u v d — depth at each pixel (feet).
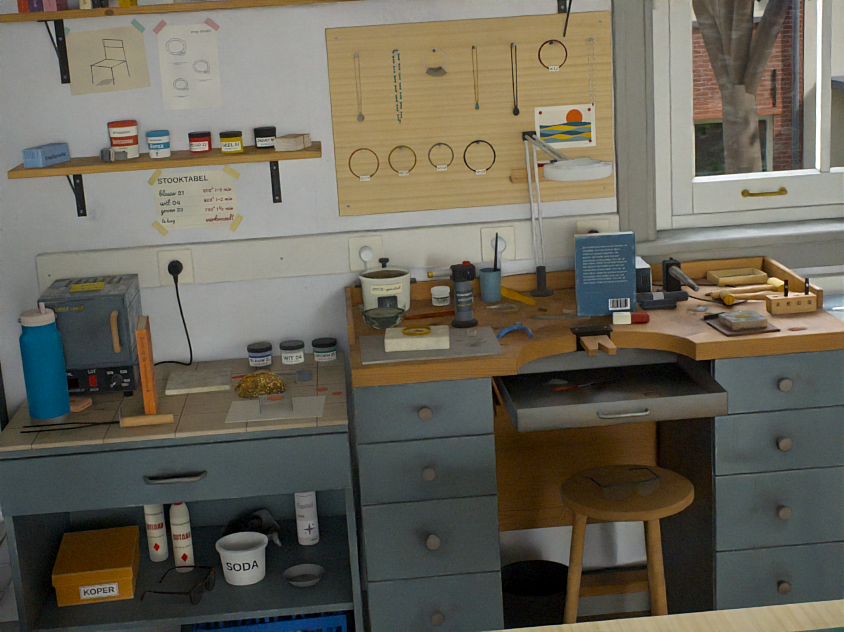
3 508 9.329
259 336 11.160
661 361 10.159
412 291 11.009
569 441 11.228
